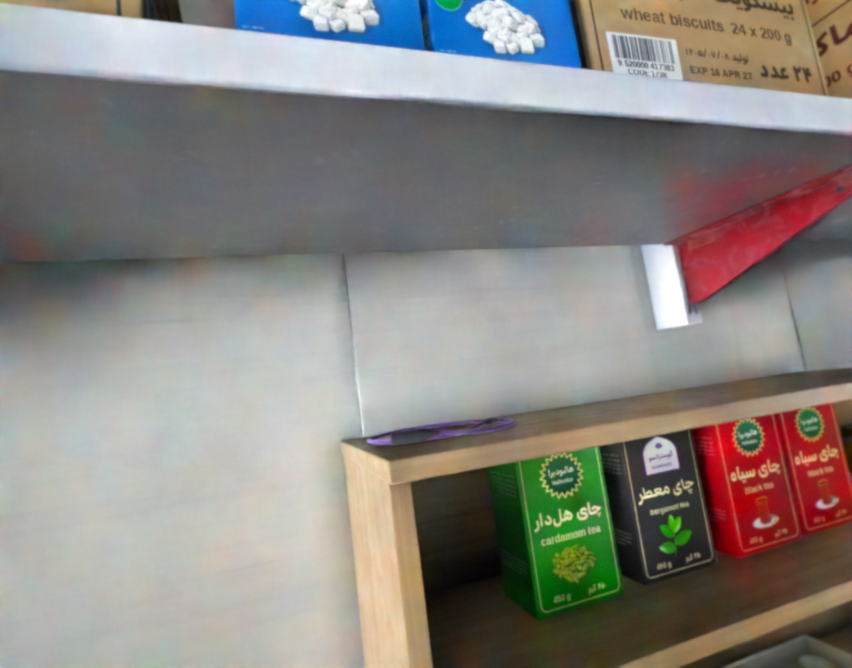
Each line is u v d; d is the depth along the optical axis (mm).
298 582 553
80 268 538
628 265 774
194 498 535
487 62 308
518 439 383
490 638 462
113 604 497
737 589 496
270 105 277
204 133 296
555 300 721
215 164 333
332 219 460
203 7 629
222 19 634
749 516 583
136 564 509
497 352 678
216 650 518
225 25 634
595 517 520
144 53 244
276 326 592
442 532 599
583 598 500
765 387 584
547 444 390
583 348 722
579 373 713
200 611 519
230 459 552
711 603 475
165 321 555
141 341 544
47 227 399
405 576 354
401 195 424
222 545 536
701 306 807
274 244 508
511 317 693
